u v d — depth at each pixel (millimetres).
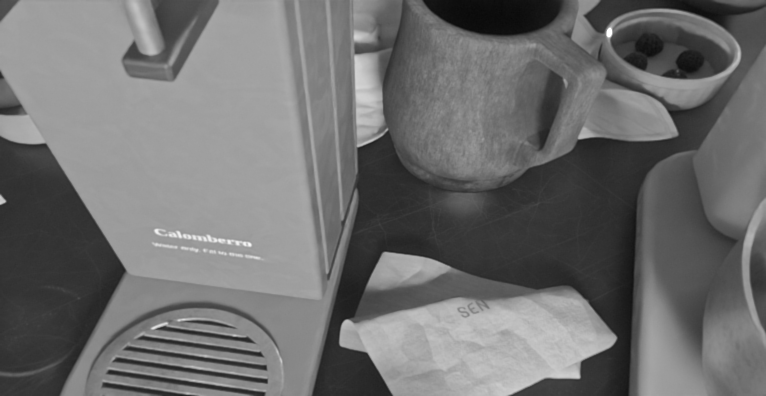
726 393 327
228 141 335
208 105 314
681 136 611
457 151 507
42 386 460
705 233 504
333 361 473
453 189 566
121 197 395
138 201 396
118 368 438
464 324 464
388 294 496
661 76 633
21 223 544
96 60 300
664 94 613
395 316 466
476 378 449
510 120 490
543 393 460
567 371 458
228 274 459
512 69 450
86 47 294
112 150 356
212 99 310
